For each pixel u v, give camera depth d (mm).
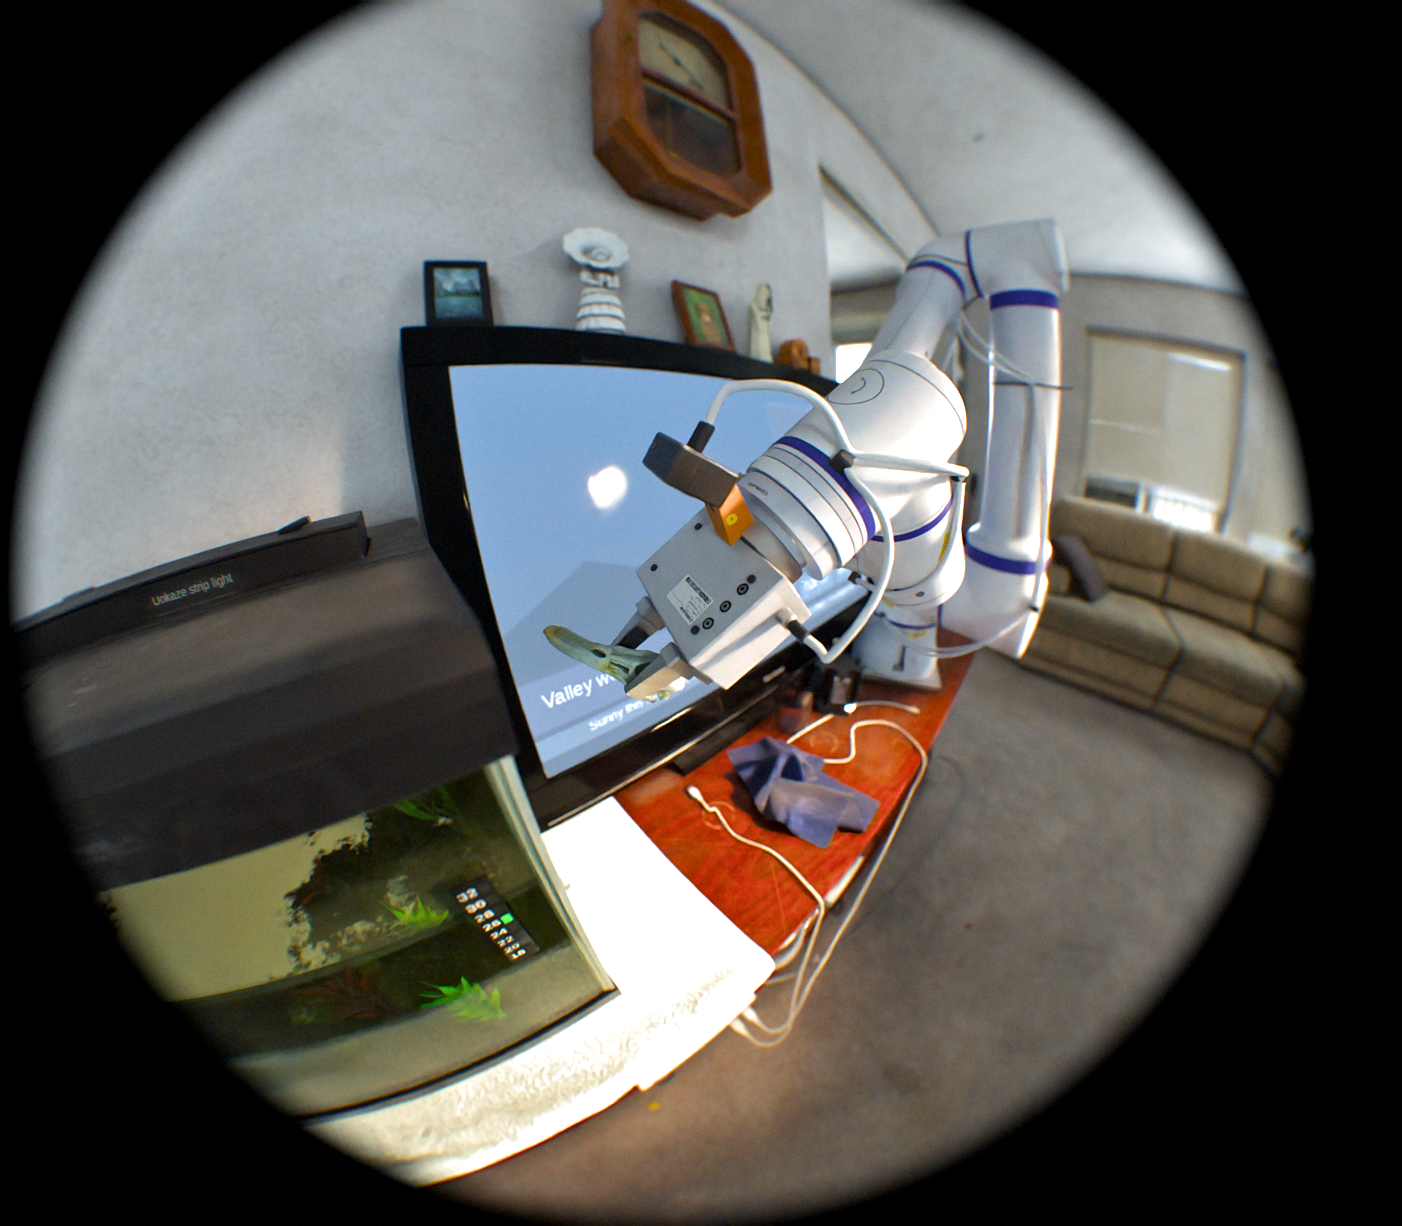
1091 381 1466
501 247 424
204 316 217
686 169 447
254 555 163
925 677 724
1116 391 1350
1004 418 447
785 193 710
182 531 270
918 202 1206
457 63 241
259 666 88
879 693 722
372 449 414
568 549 470
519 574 434
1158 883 417
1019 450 441
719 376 617
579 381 468
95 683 59
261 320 269
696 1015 245
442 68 235
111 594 98
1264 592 616
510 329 401
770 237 724
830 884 375
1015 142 579
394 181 296
